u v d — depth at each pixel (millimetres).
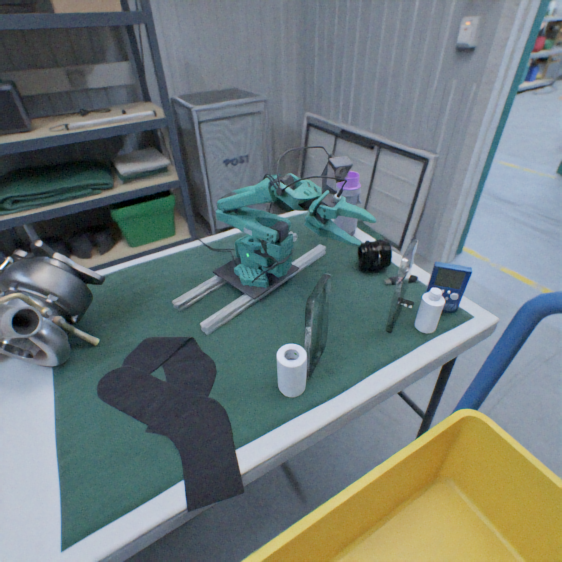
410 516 441
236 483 450
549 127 4066
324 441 1236
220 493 441
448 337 626
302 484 1126
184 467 461
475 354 1511
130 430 509
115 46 1937
